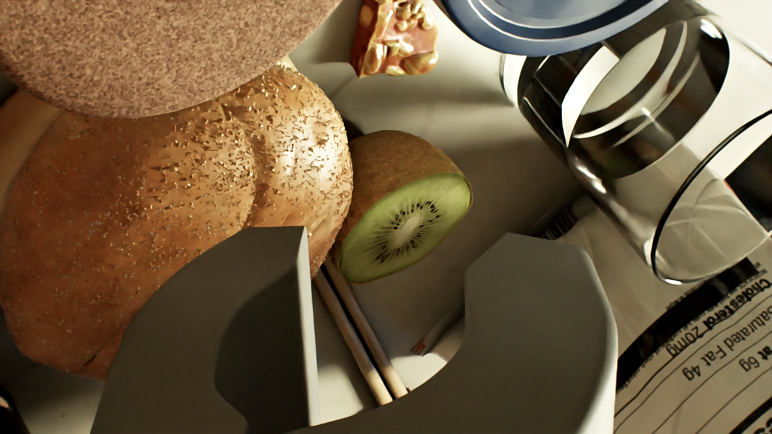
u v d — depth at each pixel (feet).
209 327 0.772
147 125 1.190
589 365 0.732
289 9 0.791
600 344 0.754
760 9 1.886
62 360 1.316
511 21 0.977
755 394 1.703
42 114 1.215
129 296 1.270
